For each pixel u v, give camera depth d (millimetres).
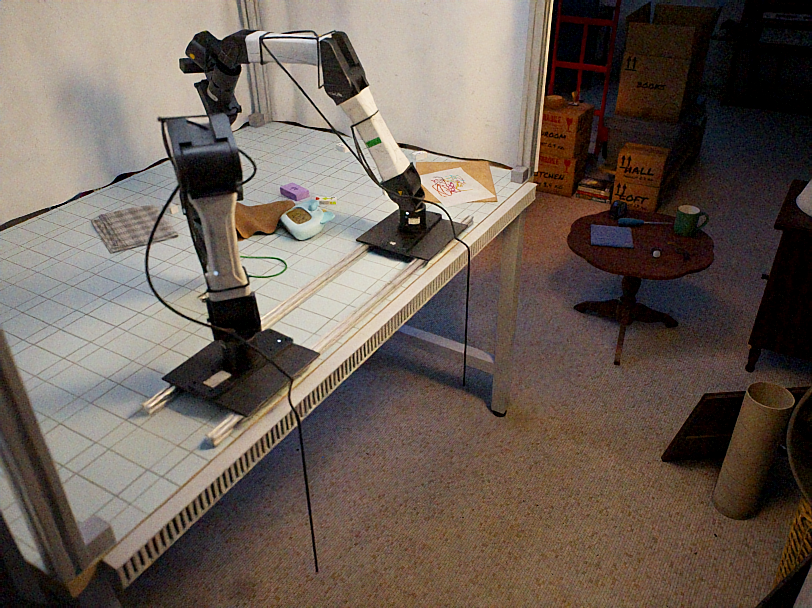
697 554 2006
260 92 2372
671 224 2789
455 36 1978
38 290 1536
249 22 2257
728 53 5539
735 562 1984
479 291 3184
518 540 2049
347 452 2352
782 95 5125
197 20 2142
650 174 3701
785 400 1945
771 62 5420
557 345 2835
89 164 1948
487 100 2035
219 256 1120
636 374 2675
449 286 3224
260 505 2171
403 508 2152
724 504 2102
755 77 5368
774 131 4826
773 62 5413
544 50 1837
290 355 1284
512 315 2252
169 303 1486
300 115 2409
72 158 1915
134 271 1599
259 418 1187
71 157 1912
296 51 1517
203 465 1096
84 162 1938
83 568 939
